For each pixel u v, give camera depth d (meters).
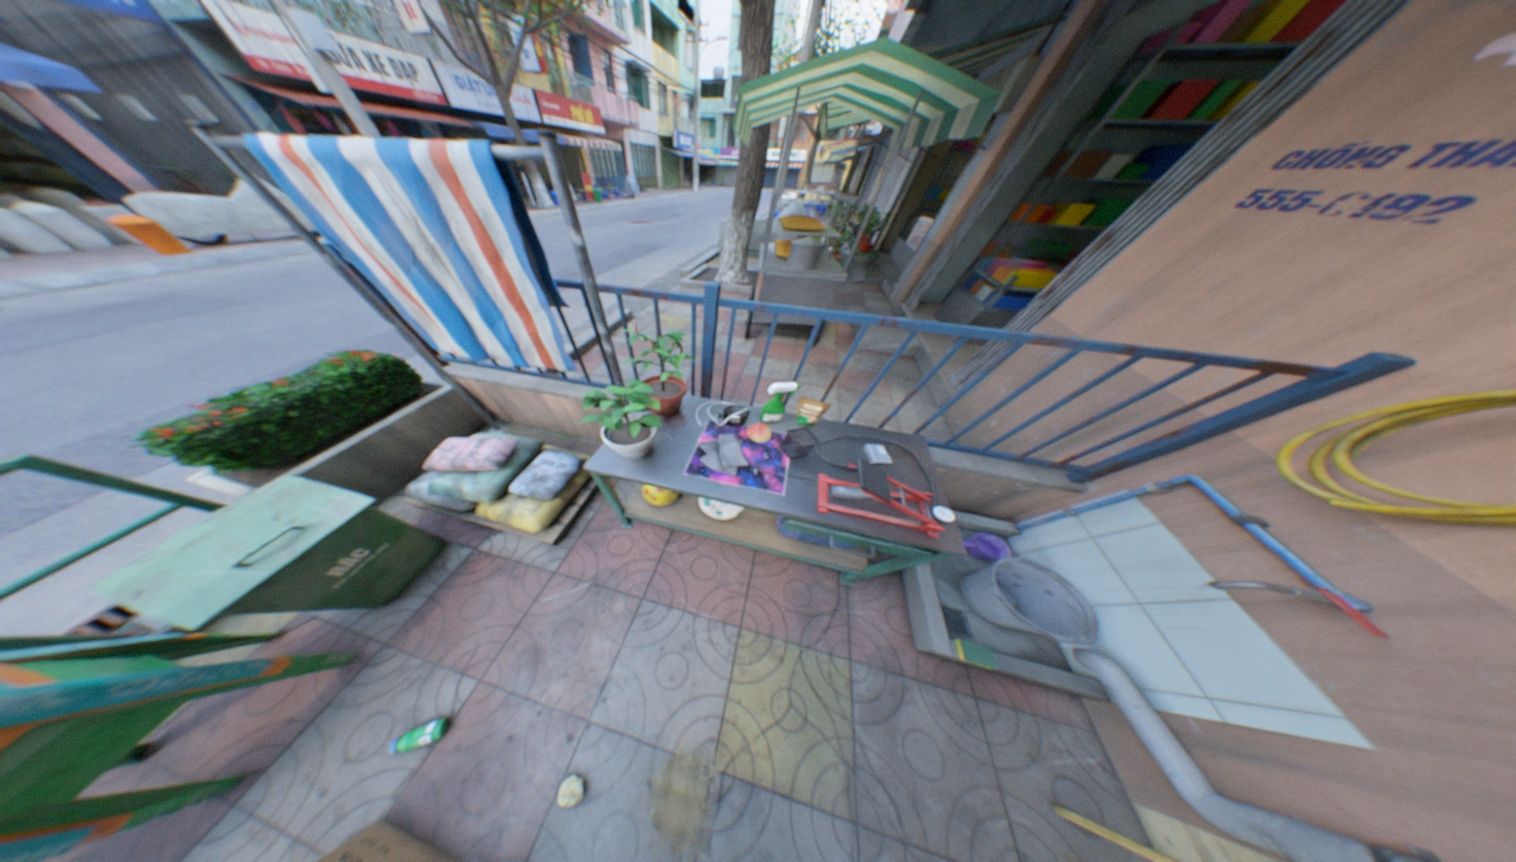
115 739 0.638
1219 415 0.864
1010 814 0.821
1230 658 0.750
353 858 0.666
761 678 1.024
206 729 0.892
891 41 1.304
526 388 1.593
